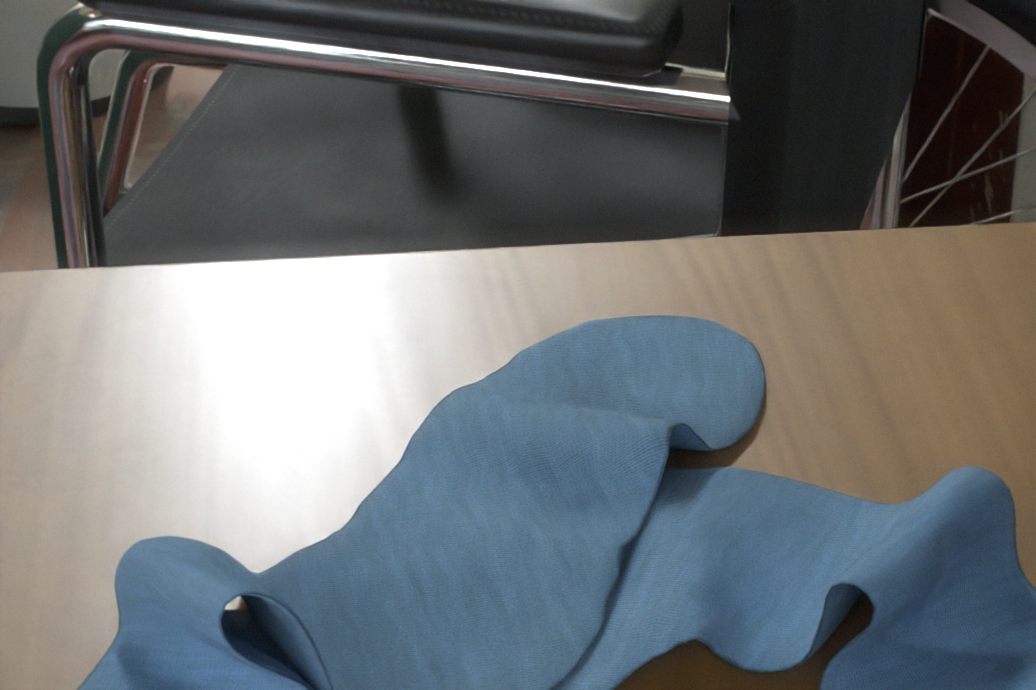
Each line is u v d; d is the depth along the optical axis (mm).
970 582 555
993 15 1653
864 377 636
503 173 1582
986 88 1970
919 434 615
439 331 655
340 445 613
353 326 657
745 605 552
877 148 1443
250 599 536
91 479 601
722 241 692
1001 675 536
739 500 582
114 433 617
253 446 613
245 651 506
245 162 1597
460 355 645
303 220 1538
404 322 659
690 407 621
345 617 551
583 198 1557
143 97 1826
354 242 1516
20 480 601
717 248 689
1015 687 532
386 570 565
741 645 543
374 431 618
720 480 591
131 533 584
